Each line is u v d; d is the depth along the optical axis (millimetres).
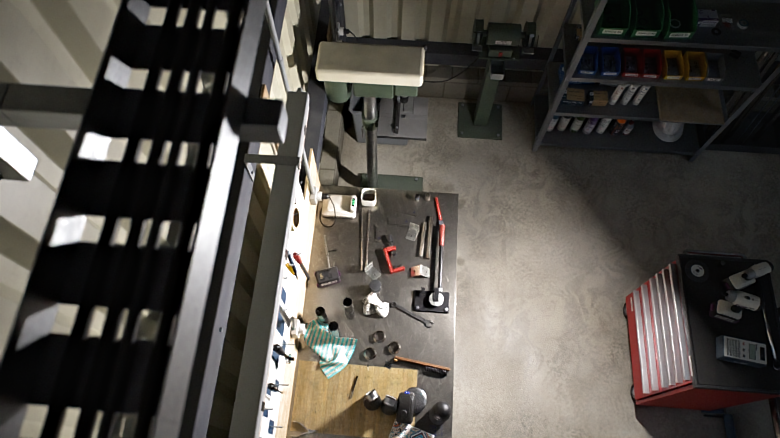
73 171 611
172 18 733
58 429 542
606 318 3929
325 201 3262
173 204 646
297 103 1865
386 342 2983
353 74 2893
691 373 2879
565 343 3865
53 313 593
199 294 583
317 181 3240
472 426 3663
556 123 4416
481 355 3840
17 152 854
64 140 1053
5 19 867
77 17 1055
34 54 939
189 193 631
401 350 2965
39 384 569
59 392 549
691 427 3644
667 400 3300
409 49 2937
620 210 4249
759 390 2816
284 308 2434
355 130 4348
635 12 3240
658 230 4182
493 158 4438
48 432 535
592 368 3797
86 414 540
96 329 1274
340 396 2875
